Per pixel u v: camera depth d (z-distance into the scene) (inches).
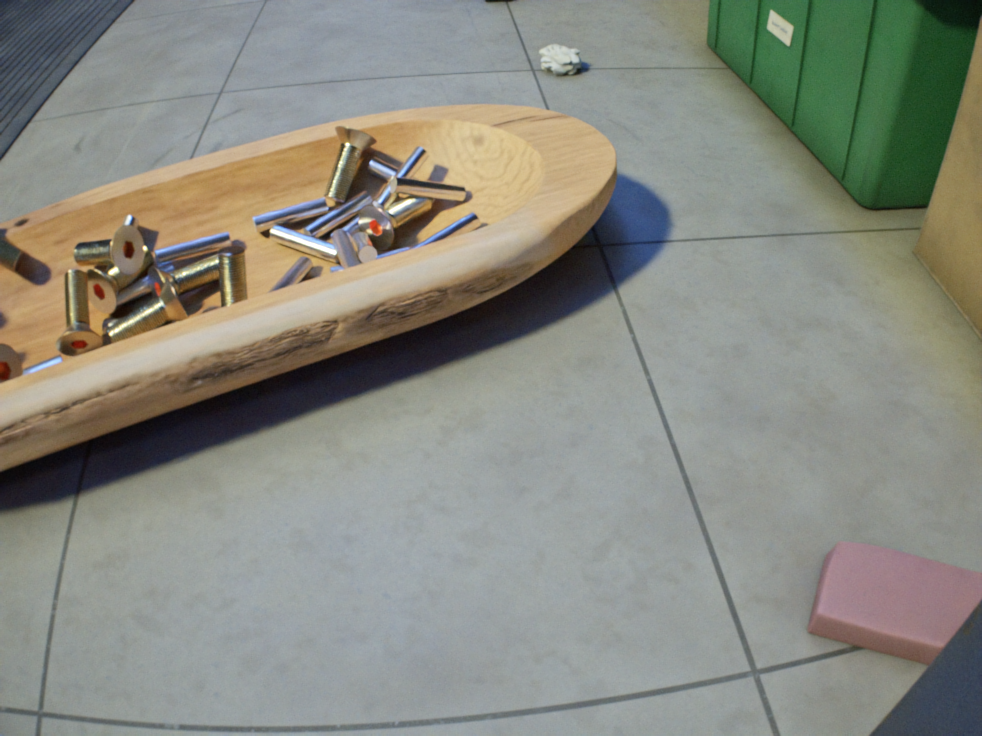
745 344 19.84
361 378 18.20
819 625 13.32
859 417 18.01
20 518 13.97
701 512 15.76
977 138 19.83
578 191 19.60
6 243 16.76
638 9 40.14
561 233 18.85
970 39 21.58
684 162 27.06
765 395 18.46
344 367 18.44
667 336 19.93
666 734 12.04
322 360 18.58
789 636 13.56
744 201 25.27
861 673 12.92
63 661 11.66
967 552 14.99
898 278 22.48
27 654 11.55
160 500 14.96
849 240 23.89
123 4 41.13
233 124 28.14
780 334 20.22
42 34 38.02
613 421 17.61
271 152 20.67
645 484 16.27
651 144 27.96
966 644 5.37
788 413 18.03
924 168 24.55
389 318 16.72
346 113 28.95
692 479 16.42
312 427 16.92
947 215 21.62
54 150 26.65
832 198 25.83
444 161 22.37
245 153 20.55
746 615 13.91
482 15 38.22
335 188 20.69
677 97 31.34
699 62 34.59
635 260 22.39
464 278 17.30
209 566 13.90
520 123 22.39
